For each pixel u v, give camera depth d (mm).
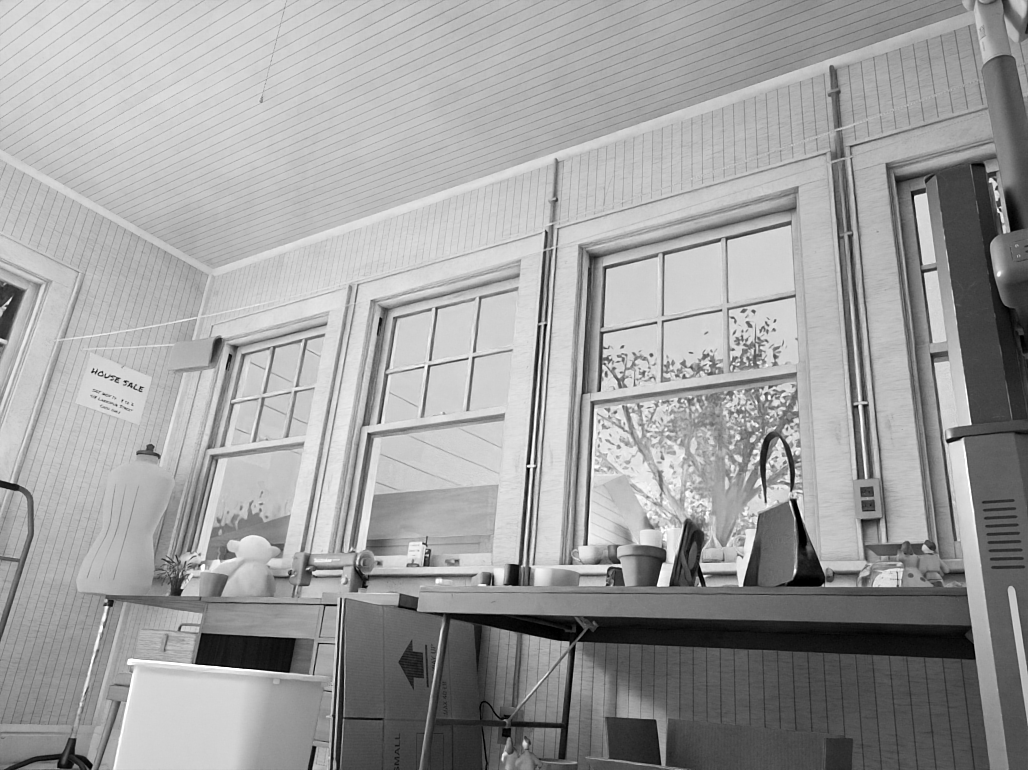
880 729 2015
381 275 3764
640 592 1665
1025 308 1101
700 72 2909
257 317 4240
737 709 2220
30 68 3190
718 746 1826
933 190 1261
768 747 1772
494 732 2609
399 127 3338
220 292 4582
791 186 2709
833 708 2090
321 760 2962
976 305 1154
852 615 1427
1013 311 1165
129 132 3523
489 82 3047
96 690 3797
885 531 2149
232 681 1635
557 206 3322
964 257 1189
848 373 2360
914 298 2455
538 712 2549
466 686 2471
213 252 4479
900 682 2027
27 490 3458
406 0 2715
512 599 1832
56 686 3646
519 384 3062
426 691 2298
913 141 2521
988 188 1221
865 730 2032
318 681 1775
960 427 1096
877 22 2637
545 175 3430
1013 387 1094
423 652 2345
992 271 1163
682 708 2304
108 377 4053
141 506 3663
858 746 2028
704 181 2945
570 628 2454
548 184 3399
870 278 2437
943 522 2146
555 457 2846
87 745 3709
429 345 3596
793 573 1533
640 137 3202
